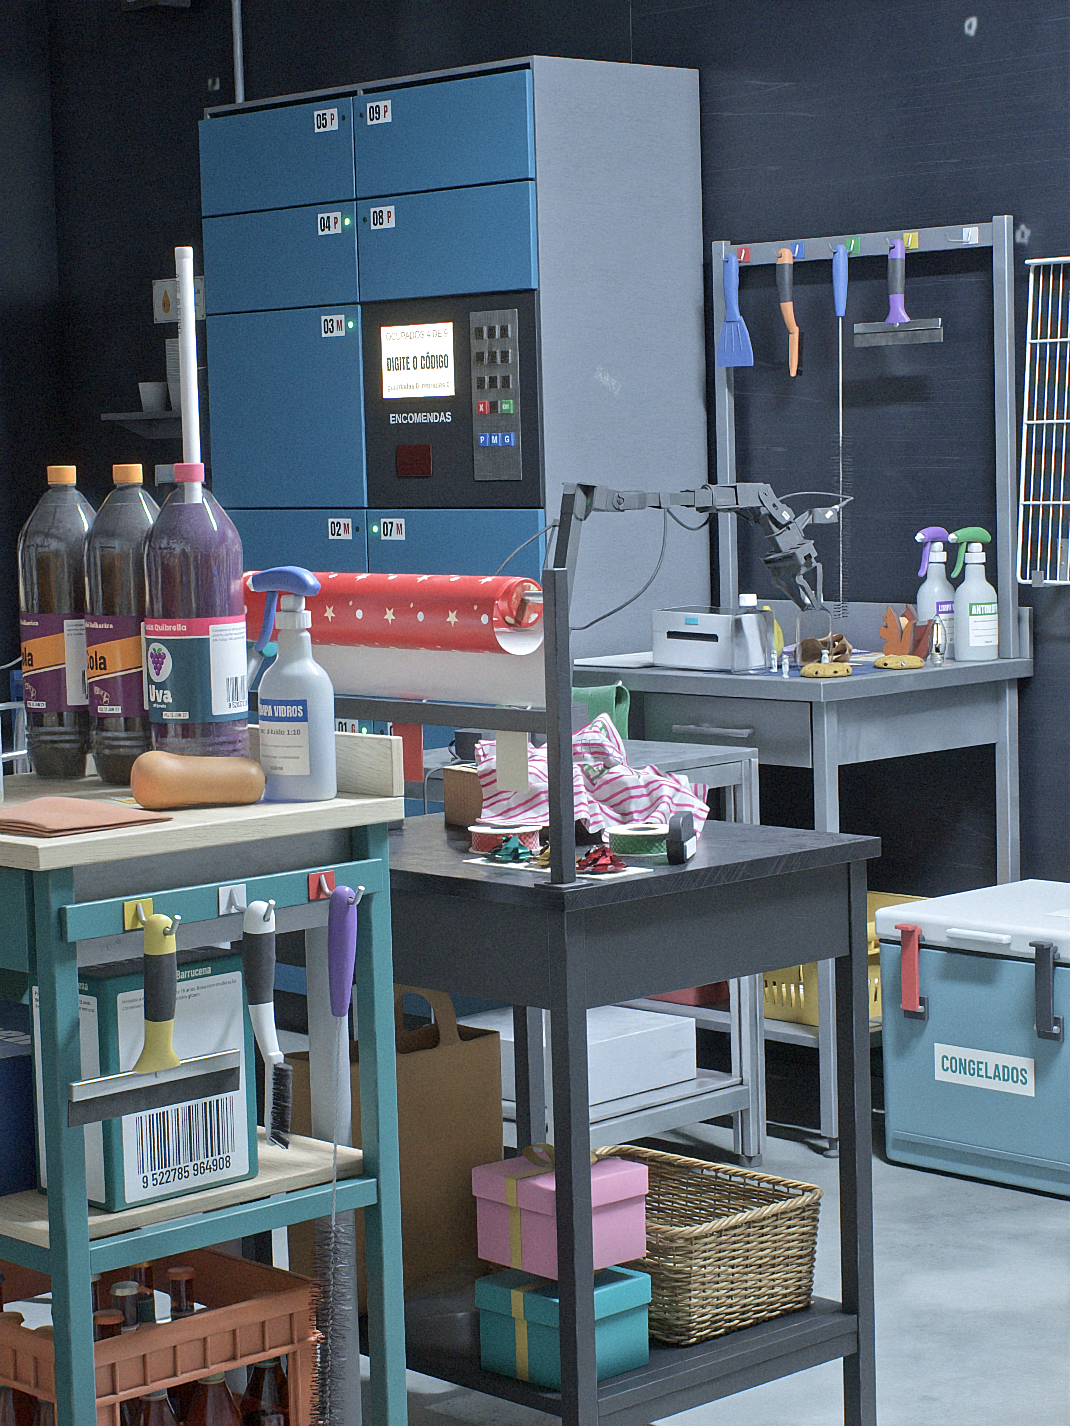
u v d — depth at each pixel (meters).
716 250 5.755
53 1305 2.833
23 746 4.050
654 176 5.730
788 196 5.667
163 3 6.833
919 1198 4.791
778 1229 3.457
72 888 2.796
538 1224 3.241
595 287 5.639
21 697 7.113
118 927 2.821
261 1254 3.587
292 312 6.044
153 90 7.068
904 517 5.527
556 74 5.546
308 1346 3.097
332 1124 3.201
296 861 3.013
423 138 5.716
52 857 2.765
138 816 2.885
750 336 5.766
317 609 3.340
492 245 5.602
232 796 2.997
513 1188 3.260
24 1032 3.093
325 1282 3.219
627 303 5.698
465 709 3.237
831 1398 3.820
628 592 5.736
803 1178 4.939
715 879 3.273
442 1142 3.612
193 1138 2.957
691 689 5.171
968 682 5.212
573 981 3.151
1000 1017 4.805
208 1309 3.071
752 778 4.971
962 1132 4.885
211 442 6.273
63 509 3.267
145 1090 2.828
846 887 3.445
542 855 3.276
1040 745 5.345
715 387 5.843
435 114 5.686
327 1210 3.028
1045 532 5.298
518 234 5.548
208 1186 2.975
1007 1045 4.800
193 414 3.290
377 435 5.895
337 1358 3.029
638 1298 3.305
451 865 3.329
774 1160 5.066
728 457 5.780
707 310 5.842
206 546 3.087
